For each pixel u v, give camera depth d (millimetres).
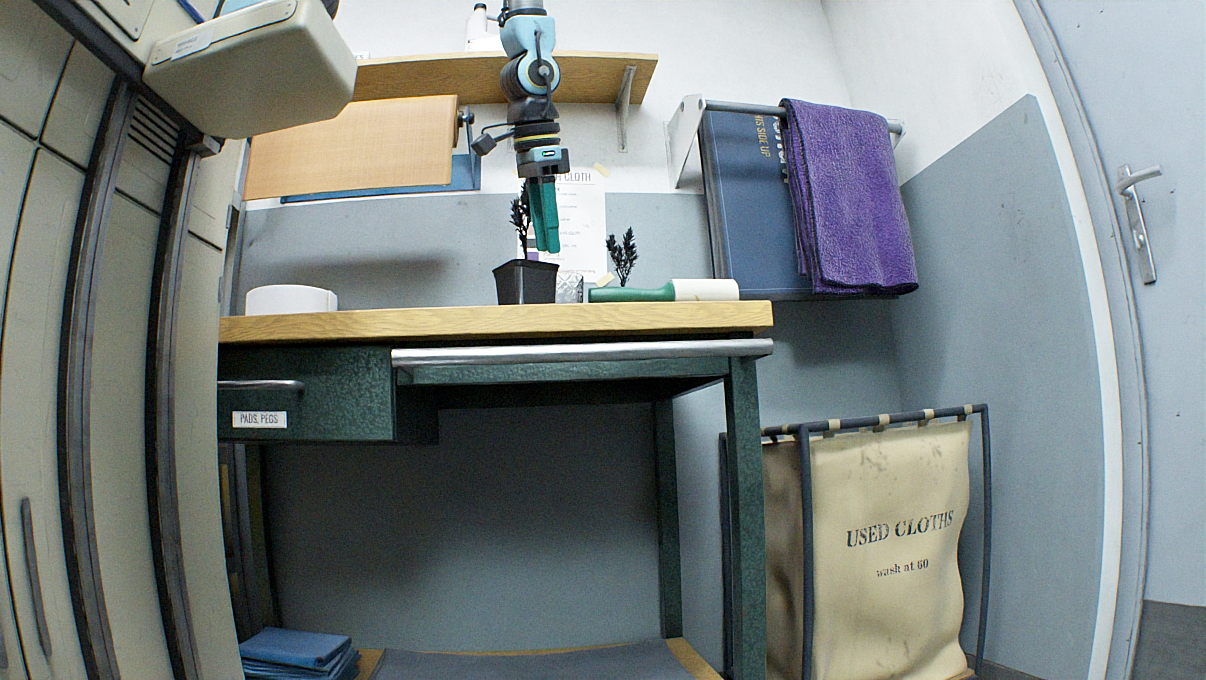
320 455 1326
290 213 1407
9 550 283
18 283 326
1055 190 921
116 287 471
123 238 480
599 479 1407
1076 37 854
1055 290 952
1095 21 785
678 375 882
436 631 1295
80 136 392
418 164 1137
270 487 1294
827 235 1243
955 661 1004
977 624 1127
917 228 1428
